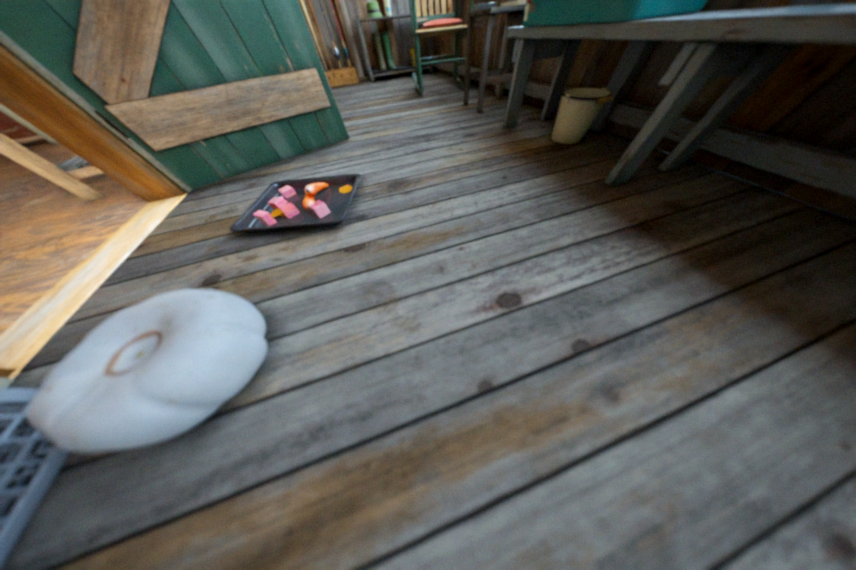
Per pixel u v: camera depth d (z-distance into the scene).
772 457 0.292
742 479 0.281
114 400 0.263
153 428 0.280
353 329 0.468
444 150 1.090
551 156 0.954
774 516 0.259
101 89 0.679
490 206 0.734
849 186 0.538
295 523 0.286
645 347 0.399
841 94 0.532
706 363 0.374
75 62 0.627
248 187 0.982
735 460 0.293
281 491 0.307
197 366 0.304
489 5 1.176
